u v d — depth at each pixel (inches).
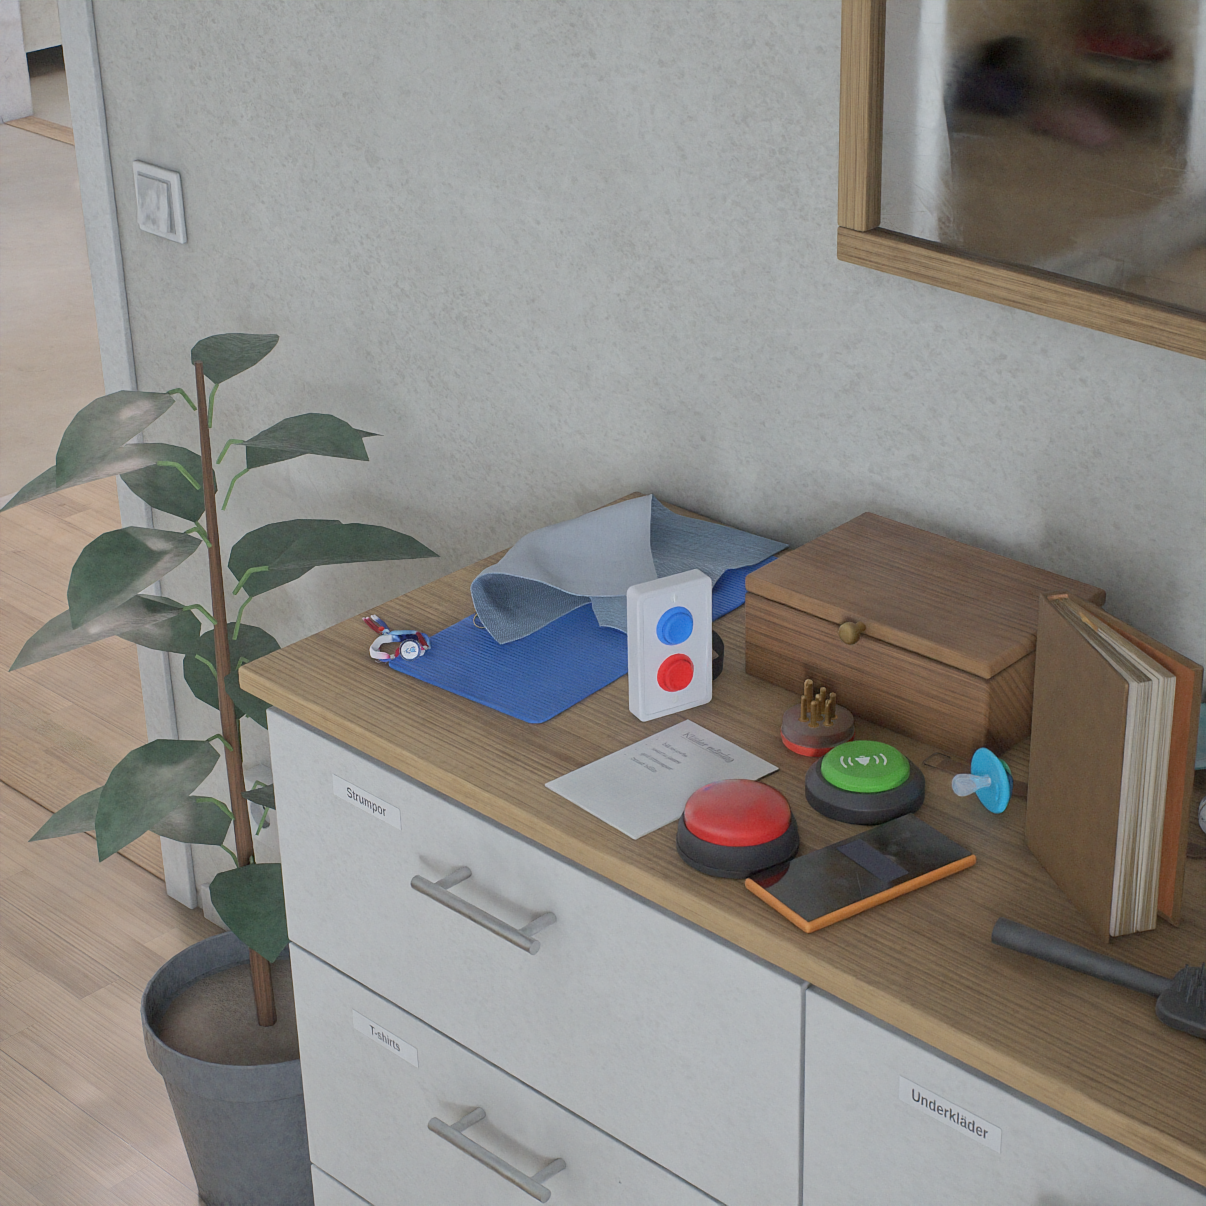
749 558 88.39
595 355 94.45
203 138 107.68
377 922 82.73
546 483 99.12
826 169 83.11
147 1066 119.33
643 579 86.13
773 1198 72.43
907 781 73.06
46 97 278.28
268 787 100.73
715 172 86.77
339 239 103.28
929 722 76.21
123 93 110.82
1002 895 69.15
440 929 80.15
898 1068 66.55
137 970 126.48
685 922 71.22
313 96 101.27
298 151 103.22
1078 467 79.84
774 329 87.32
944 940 67.27
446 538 105.06
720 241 87.73
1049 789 69.10
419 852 79.49
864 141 80.11
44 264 226.46
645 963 72.96
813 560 80.30
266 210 106.21
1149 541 78.83
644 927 72.40
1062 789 68.20
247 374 111.42
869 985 65.53
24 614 162.95
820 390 86.75
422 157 97.71
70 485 94.92
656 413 93.14
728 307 88.56
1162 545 78.52
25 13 279.11
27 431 190.99
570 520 89.63
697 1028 72.25
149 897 132.48
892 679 76.64
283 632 116.57
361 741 78.60
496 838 76.19
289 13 100.54
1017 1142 64.22
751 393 89.21
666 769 75.58
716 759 76.04
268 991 107.21
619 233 91.24
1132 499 78.74
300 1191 107.59
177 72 107.38
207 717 124.20
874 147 80.47
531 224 94.50
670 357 91.56
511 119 93.29
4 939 129.28
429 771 76.47
